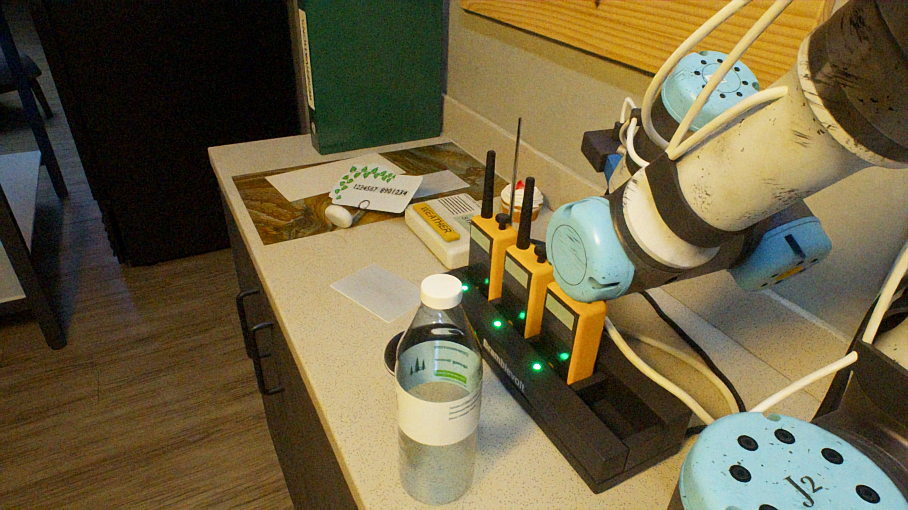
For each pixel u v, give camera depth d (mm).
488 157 598
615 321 694
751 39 223
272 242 814
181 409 1708
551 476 503
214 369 1855
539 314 581
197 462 1553
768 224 360
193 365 1866
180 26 1958
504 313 618
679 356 637
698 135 260
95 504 1436
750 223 271
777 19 535
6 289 1785
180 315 2080
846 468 249
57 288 2188
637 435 482
